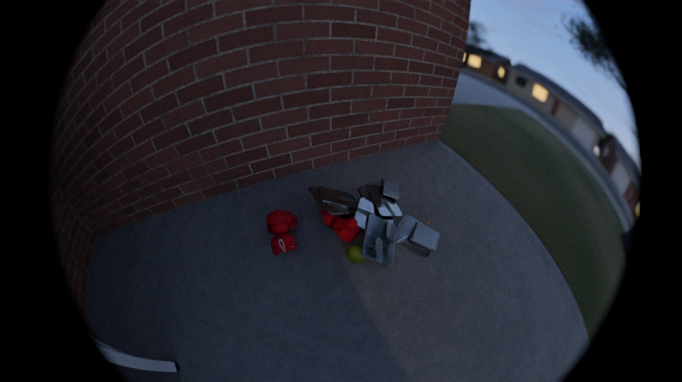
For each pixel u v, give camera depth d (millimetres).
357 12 479
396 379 270
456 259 556
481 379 185
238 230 631
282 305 445
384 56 648
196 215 657
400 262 566
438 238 607
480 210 726
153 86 321
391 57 661
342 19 485
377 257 544
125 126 309
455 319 389
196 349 254
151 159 461
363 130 881
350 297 479
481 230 641
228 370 240
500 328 311
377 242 578
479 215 704
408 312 434
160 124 417
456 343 325
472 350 288
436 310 426
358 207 640
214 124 548
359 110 793
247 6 332
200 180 656
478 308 398
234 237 605
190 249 529
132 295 266
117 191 390
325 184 840
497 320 339
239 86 510
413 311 434
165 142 468
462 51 745
